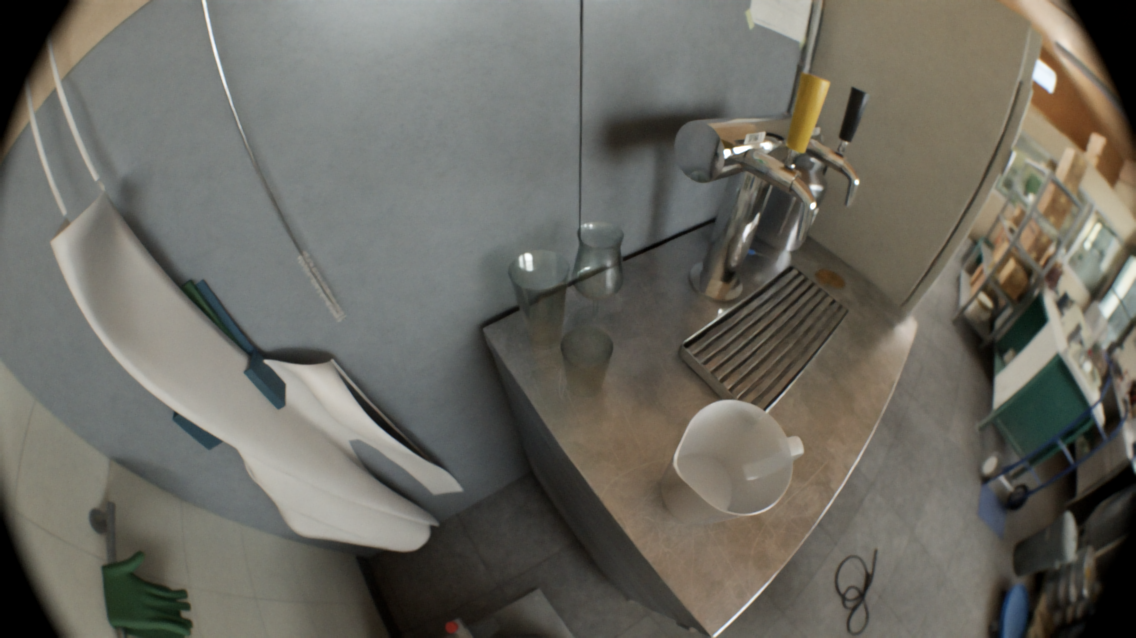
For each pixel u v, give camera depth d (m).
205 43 0.122
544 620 0.943
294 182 0.282
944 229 0.516
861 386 0.494
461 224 0.459
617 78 0.425
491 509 1.227
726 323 0.562
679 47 0.431
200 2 0.087
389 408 0.611
